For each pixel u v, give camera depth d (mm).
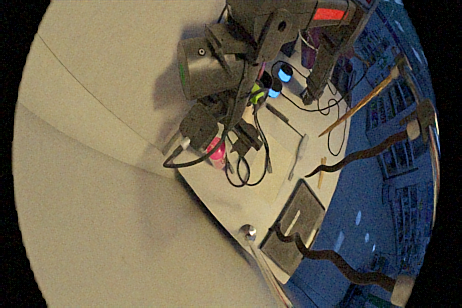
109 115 156
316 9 71
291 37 105
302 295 735
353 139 1425
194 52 98
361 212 1162
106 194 134
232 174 410
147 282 103
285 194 396
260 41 97
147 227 189
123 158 243
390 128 783
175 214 342
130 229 144
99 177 134
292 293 598
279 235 203
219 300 181
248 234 351
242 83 144
